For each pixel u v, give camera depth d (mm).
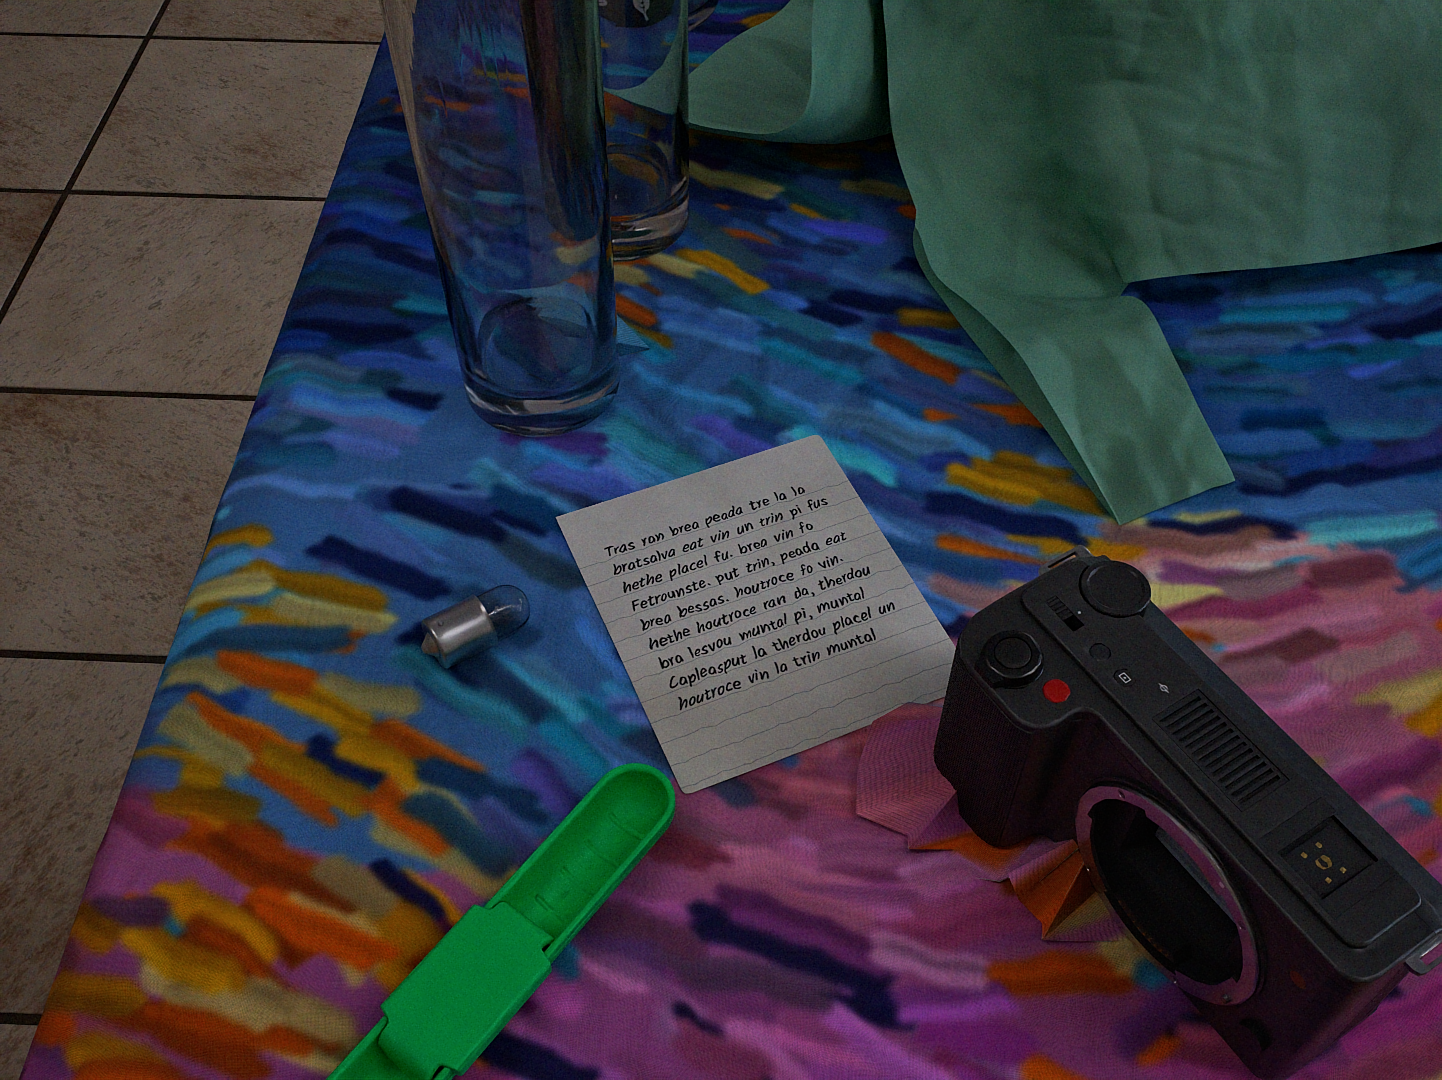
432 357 490
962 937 360
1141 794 322
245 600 423
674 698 404
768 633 418
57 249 1678
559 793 386
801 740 395
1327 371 485
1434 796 385
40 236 1695
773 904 366
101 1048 341
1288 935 298
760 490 452
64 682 1302
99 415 1510
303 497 448
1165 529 442
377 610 424
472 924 347
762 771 390
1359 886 298
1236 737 321
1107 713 326
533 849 376
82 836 1206
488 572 433
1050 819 367
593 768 391
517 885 357
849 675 409
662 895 368
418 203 540
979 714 342
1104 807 350
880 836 376
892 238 529
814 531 441
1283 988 309
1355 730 398
